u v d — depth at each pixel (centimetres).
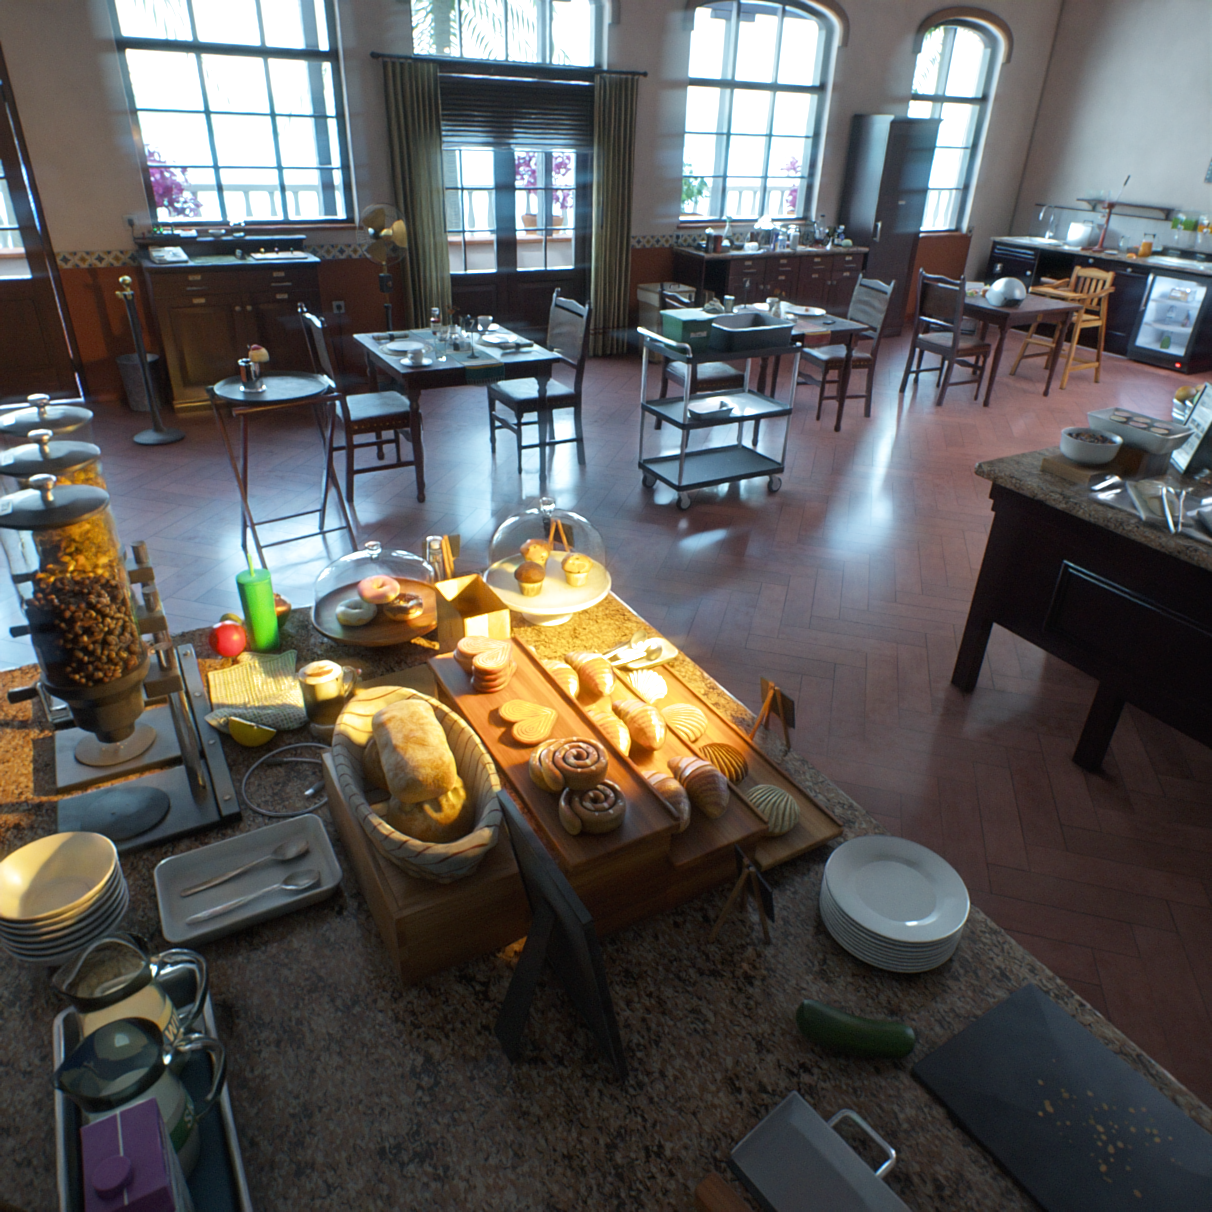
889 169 830.6
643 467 511.8
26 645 350.7
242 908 126.6
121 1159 74.4
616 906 123.5
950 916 122.4
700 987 119.0
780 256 811.8
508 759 129.0
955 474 567.5
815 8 785.2
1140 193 887.4
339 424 481.0
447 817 118.6
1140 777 306.5
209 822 140.2
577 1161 98.7
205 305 589.7
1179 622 268.4
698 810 132.7
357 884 132.3
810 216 875.7
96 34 540.8
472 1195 95.2
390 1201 94.3
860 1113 104.8
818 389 734.4
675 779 138.7
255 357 384.1
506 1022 109.7
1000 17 881.1
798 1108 103.9
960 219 986.0
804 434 627.3
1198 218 847.0
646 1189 96.4
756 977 120.8
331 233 655.7
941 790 296.2
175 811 142.0
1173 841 279.2
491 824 114.8
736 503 509.8
